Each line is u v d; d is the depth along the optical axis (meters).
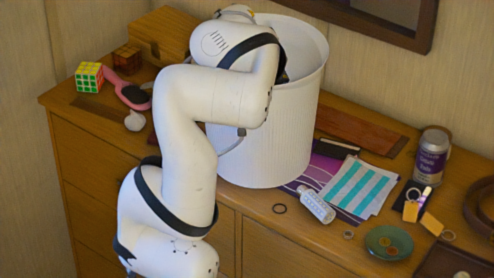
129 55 2.058
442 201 1.704
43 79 2.064
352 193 1.715
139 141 1.866
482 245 1.599
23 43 1.956
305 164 1.764
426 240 1.611
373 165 1.795
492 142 1.804
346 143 1.847
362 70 1.940
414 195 1.706
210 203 1.214
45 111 2.118
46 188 2.243
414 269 1.548
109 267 2.267
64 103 1.987
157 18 2.146
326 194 1.712
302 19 1.977
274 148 1.656
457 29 1.712
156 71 2.102
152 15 2.159
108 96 2.011
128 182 1.246
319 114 1.937
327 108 1.957
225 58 1.232
